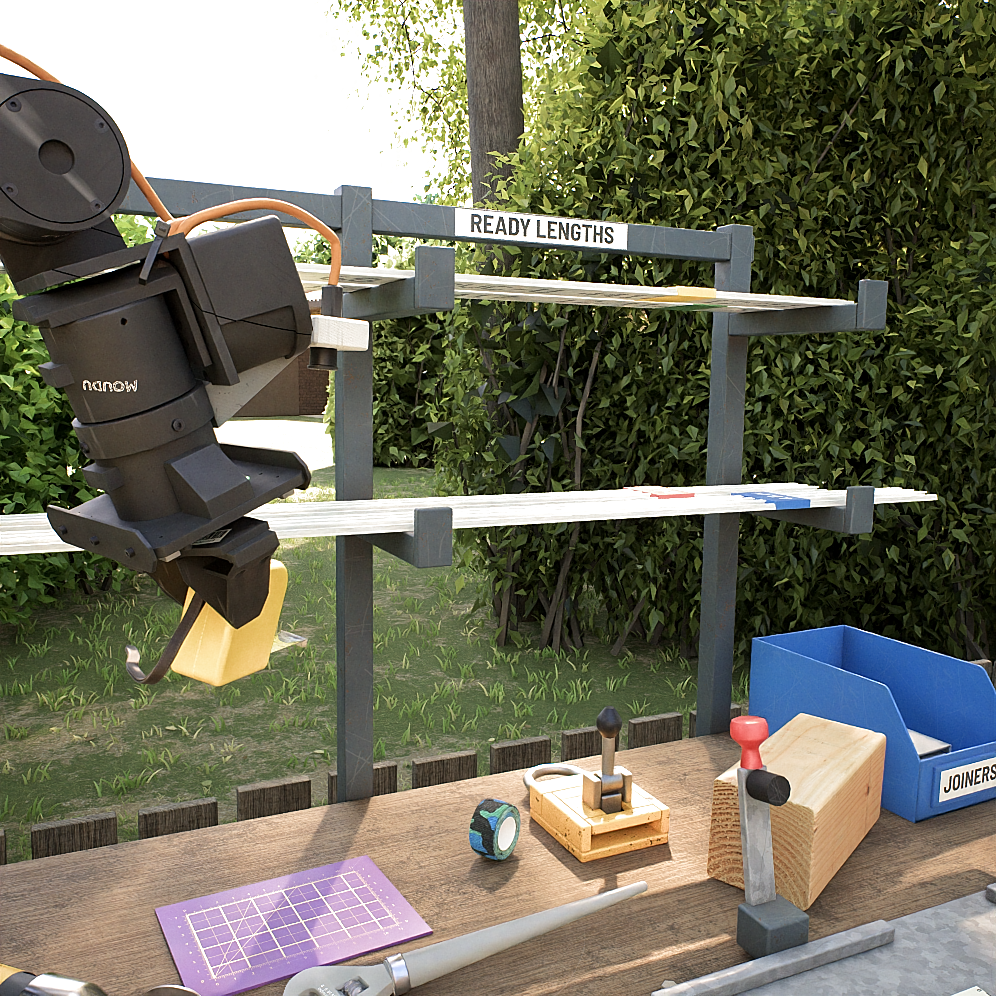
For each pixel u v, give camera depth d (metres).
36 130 0.392
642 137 3.840
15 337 4.072
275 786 1.184
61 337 0.419
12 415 3.934
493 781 1.007
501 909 0.765
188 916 0.745
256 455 0.491
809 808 0.757
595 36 3.914
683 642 4.213
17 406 4.380
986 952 0.704
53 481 4.358
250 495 0.444
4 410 3.926
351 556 0.928
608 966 0.693
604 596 4.185
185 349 0.464
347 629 0.935
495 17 4.517
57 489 4.567
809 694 1.039
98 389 0.426
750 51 3.780
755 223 4.048
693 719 1.467
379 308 0.800
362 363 0.910
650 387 3.874
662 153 3.727
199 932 0.724
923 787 0.924
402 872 0.820
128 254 0.418
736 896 0.790
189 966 0.682
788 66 3.924
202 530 0.427
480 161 4.610
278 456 0.476
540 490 4.565
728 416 1.106
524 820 0.919
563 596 4.202
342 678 0.947
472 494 4.146
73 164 0.403
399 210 0.910
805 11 4.504
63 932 0.726
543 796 0.898
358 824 0.906
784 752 0.865
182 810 1.138
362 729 0.955
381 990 0.640
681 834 0.896
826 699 1.018
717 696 1.149
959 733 1.043
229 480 0.439
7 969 0.603
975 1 3.744
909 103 3.930
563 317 4.261
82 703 3.501
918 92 4.015
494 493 4.310
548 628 4.228
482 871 0.824
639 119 3.799
